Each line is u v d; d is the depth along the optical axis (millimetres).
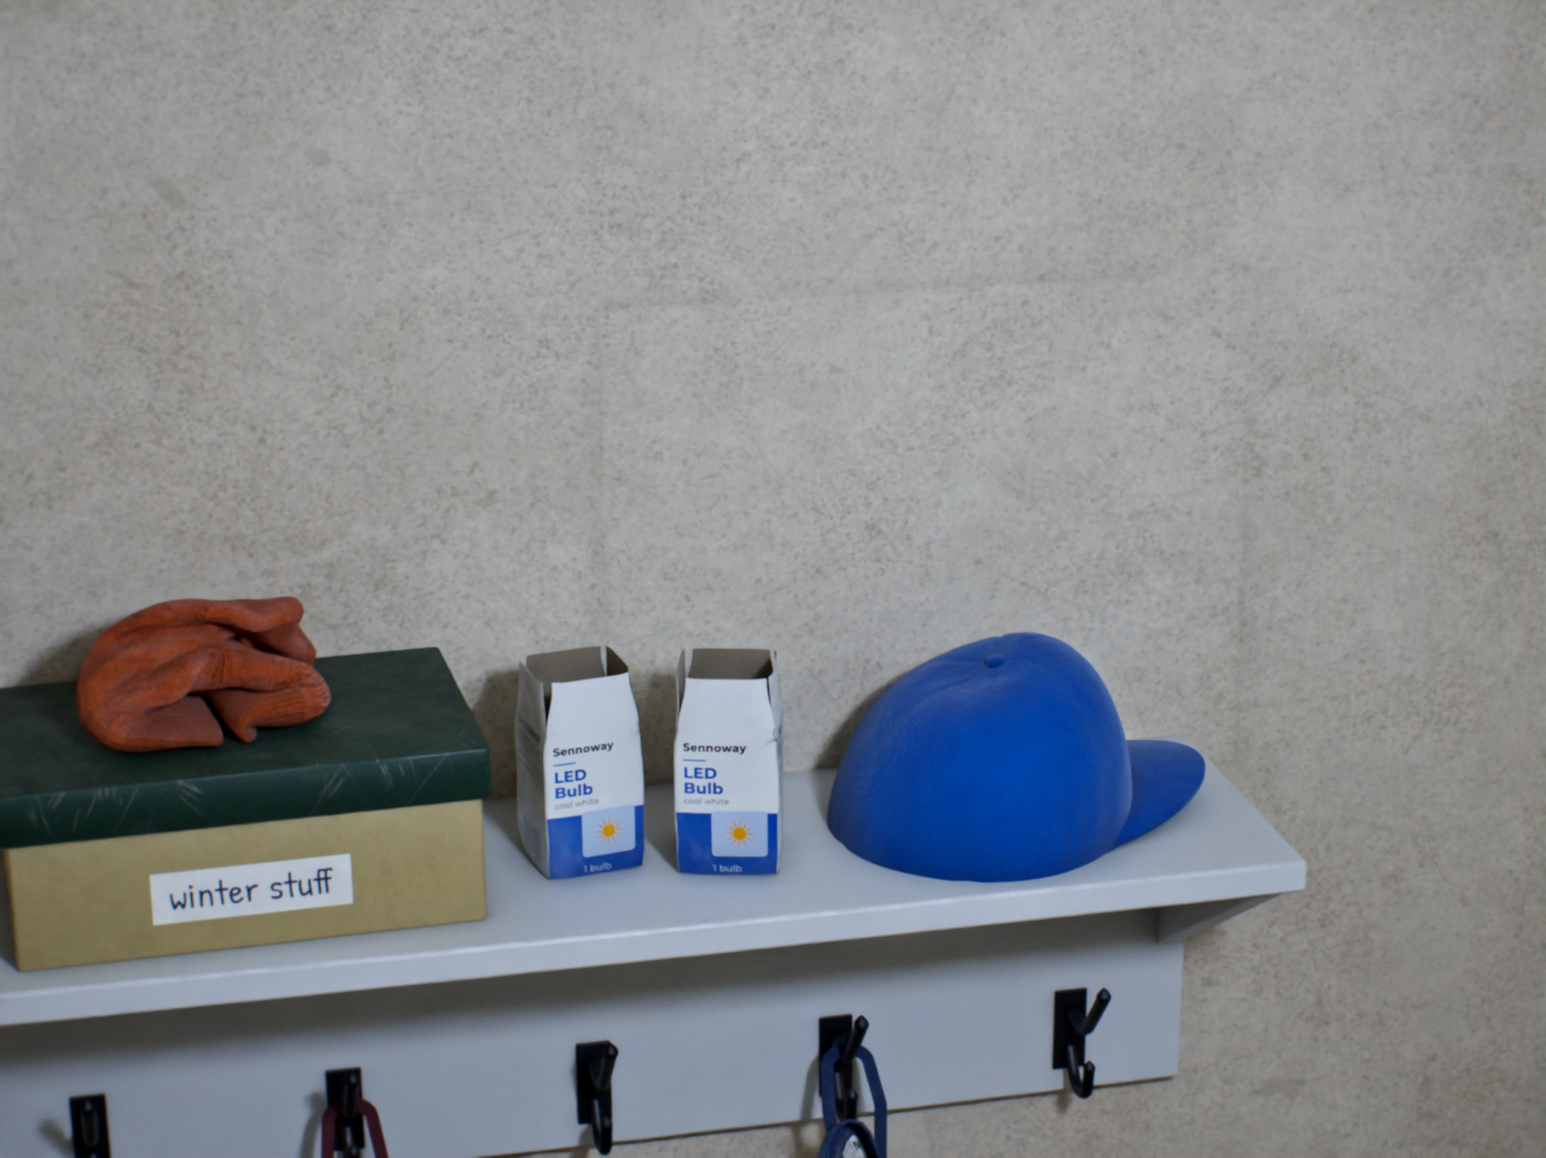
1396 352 2039
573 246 1892
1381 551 2082
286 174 1839
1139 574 2047
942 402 1978
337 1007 1994
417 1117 2031
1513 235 2032
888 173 1923
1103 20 1923
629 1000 2039
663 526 1961
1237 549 2057
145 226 1829
